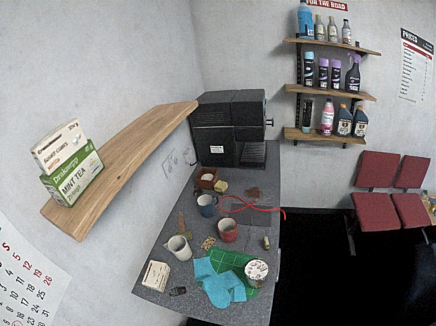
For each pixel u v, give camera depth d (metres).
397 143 1.054
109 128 0.487
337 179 1.458
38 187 0.260
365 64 0.808
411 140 0.978
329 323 0.889
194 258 0.675
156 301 0.528
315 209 1.745
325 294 1.102
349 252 1.341
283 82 1.079
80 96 0.357
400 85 0.772
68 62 0.283
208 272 0.617
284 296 1.178
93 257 0.414
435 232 1.042
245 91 1.001
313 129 1.206
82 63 0.329
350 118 0.991
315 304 1.058
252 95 0.913
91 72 0.371
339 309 0.956
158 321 0.697
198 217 0.846
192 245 0.726
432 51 0.425
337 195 1.573
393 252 1.159
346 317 0.877
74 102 0.342
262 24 0.853
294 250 1.501
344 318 0.877
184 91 0.950
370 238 1.380
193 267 0.643
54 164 0.224
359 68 0.844
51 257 0.269
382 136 1.076
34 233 0.233
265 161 1.113
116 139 0.478
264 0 0.735
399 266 1.016
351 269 1.204
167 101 0.800
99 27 0.333
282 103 1.177
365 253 1.276
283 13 0.769
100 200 0.275
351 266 1.226
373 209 1.172
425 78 0.613
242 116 0.882
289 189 1.667
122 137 0.481
